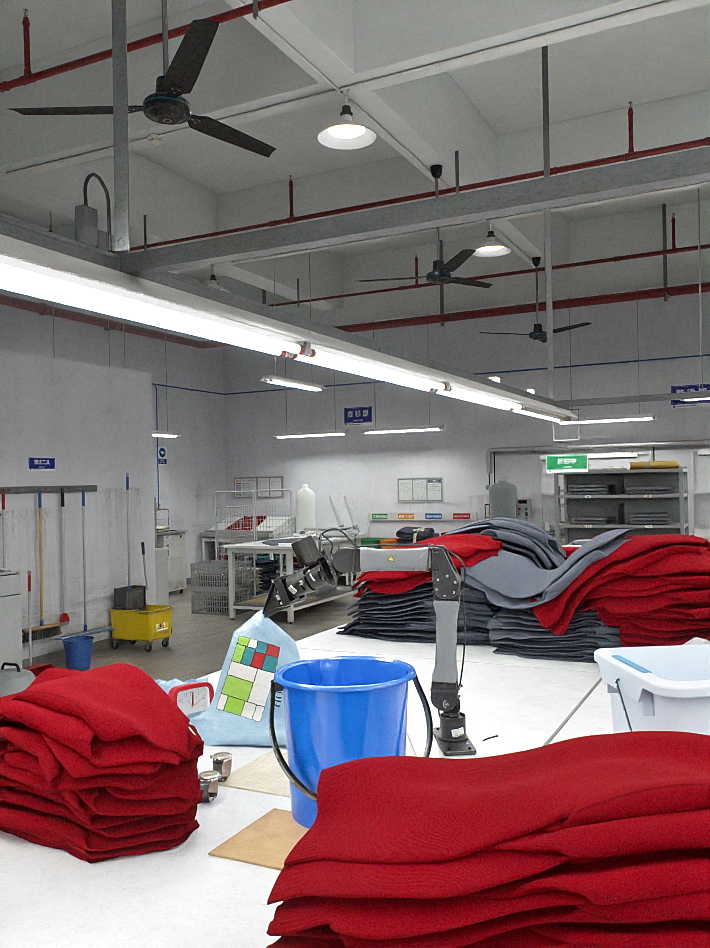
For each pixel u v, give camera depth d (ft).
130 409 27.182
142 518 27.576
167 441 41.403
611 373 36.595
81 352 36.403
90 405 25.599
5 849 4.864
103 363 37.578
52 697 4.823
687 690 3.842
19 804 4.941
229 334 7.184
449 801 3.280
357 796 3.584
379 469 41.584
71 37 20.308
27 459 23.406
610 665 4.416
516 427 38.481
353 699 4.879
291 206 25.071
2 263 5.238
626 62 22.078
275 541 32.079
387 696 4.971
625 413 36.336
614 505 27.866
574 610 9.130
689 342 35.190
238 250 5.570
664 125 24.233
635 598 8.867
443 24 16.424
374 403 39.514
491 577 10.014
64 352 35.534
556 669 9.063
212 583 32.431
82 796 4.589
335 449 42.687
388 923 2.927
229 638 27.325
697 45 21.335
